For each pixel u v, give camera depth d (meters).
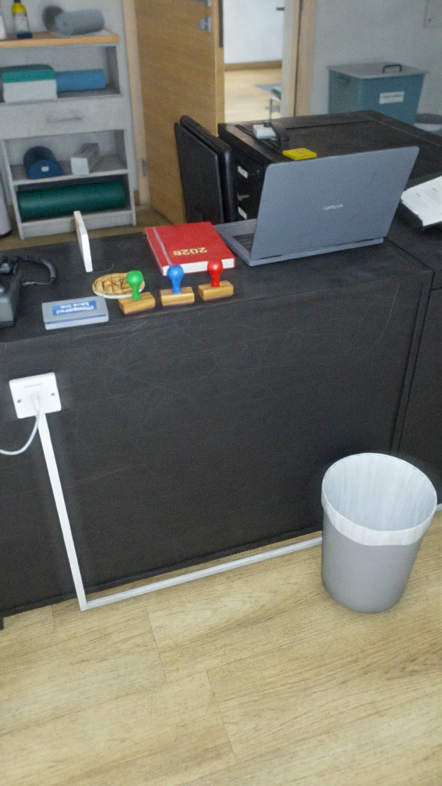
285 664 1.351
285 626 1.426
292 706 1.276
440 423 1.522
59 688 1.313
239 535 1.523
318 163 1.131
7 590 1.373
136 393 1.192
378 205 1.273
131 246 1.374
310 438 1.415
